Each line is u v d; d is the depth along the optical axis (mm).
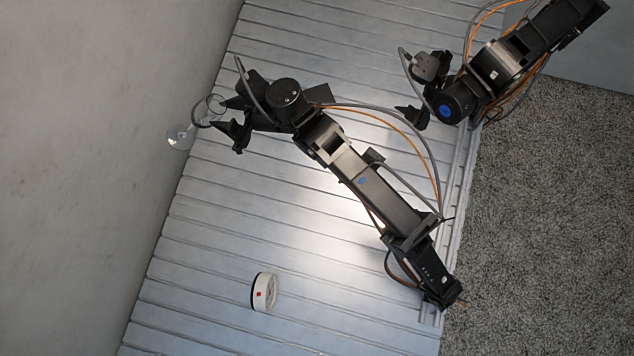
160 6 838
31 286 677
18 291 650
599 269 1747
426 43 1154
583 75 1876
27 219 629
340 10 1181
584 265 1751
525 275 1744
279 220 1044
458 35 1159
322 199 1055
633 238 1775
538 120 1903
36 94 583
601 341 1681
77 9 617
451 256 1002
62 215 707
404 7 1188
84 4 629
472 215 1805
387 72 1141
